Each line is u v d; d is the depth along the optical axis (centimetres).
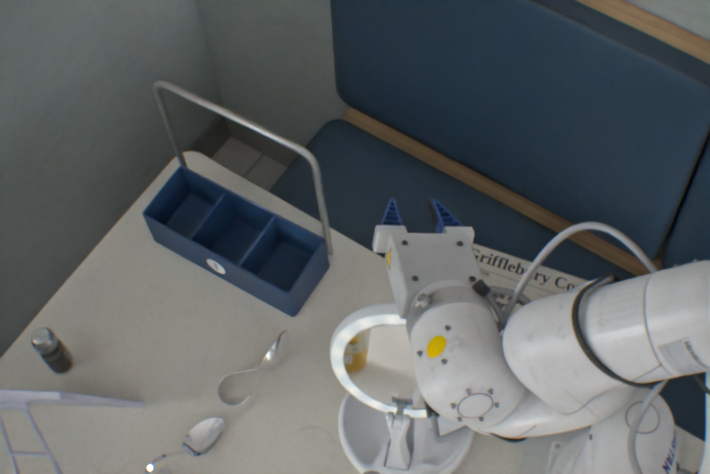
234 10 192.5
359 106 176.3
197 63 211.1
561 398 76.8
